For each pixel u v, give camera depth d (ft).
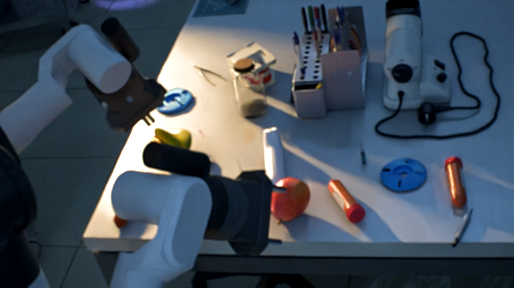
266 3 7.156
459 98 5.629
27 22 12.160
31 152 10.406
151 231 5.138
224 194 3.476
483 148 5.182
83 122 10.720
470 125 5.383
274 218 5.035
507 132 5.259
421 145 5.317
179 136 5.573
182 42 6.889
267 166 5.332
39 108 4.314
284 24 6.820
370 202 4.991
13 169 2.642
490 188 4.889
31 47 12.630
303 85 5.667
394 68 5.397
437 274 4.815
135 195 3.307
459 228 4.657
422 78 5.563
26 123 4.293
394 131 5.478
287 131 5.686
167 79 6.481
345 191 4.968
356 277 7.823
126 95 4.665
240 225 3.580
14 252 2.659
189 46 6.817
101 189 9.562
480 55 5.985
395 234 4.744
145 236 5.112
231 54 6.194
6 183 2.624
